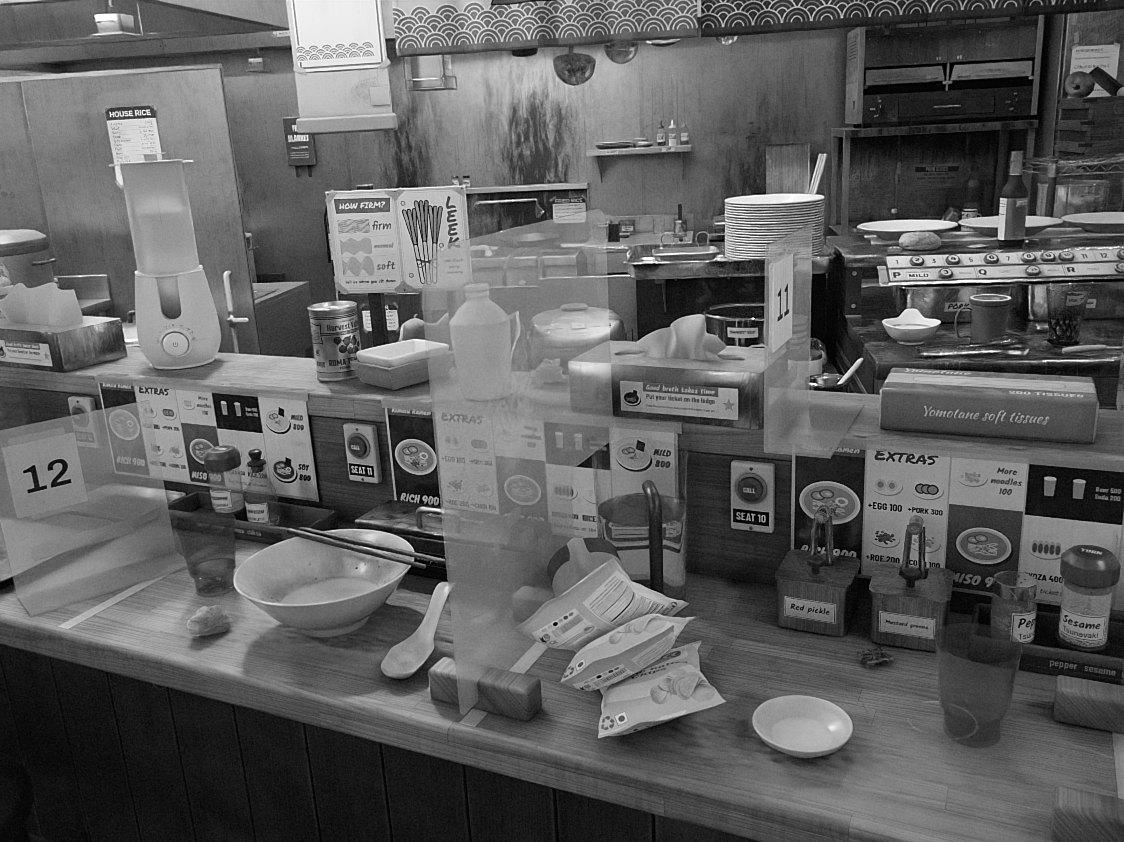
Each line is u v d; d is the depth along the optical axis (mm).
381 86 2579
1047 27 4954
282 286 4614
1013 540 1074
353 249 2606
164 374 1612
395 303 5749
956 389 1106
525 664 1070
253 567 1195
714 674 1032
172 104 3917
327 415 1443
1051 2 2282
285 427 1482
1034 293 2555
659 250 3118
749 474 1173
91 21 4560
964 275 2602
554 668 1060
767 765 884
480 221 6133
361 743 1524
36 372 1695
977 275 2596
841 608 1078
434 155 6073
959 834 788
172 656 1128
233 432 1532
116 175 4030
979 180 5328
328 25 2550
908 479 1104
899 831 795
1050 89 4920
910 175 5720
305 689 1046
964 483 1079
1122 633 1028
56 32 4597
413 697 1020
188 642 1157
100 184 4054
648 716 904
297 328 4595
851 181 5774
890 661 1039
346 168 6172
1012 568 1083
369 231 2585
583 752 916
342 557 1257
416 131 6045
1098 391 2218
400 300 5740
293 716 1055
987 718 934
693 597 1200
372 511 1348
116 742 1801
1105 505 1024
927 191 5732
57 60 5360
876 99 5099
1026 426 1073
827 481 1145
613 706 920
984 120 5590
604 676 911
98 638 1178
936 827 797
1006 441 1080
